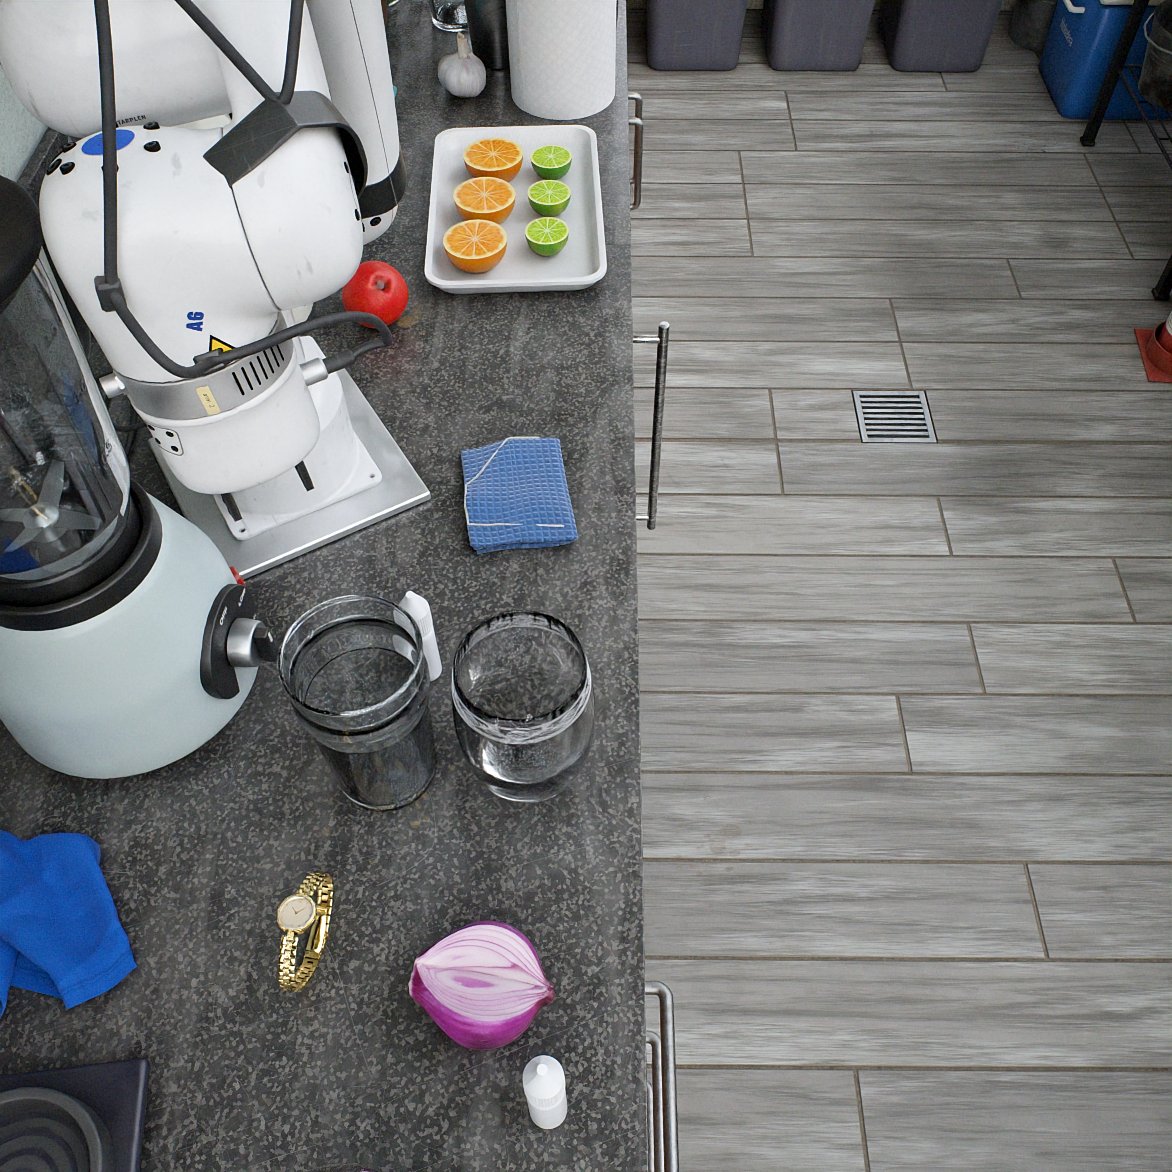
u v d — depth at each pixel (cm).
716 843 168.4
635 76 305.5
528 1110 62.9
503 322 104.6
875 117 292.4
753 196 270.7
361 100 64.8
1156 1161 141.6
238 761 76.5
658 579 199.2
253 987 67.1
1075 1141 143.1
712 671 187.2
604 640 82.5
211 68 44.2
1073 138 286.3
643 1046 65.0
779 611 194.8
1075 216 265.6
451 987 62.3
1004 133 287.8
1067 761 176.7
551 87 123.0
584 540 88.4
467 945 63.5
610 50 123.0
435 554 87.6
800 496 211.2
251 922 69.6
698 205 268.5
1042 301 246.2
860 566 200.8
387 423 96.5
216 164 41.7
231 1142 61.9
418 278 108.7
